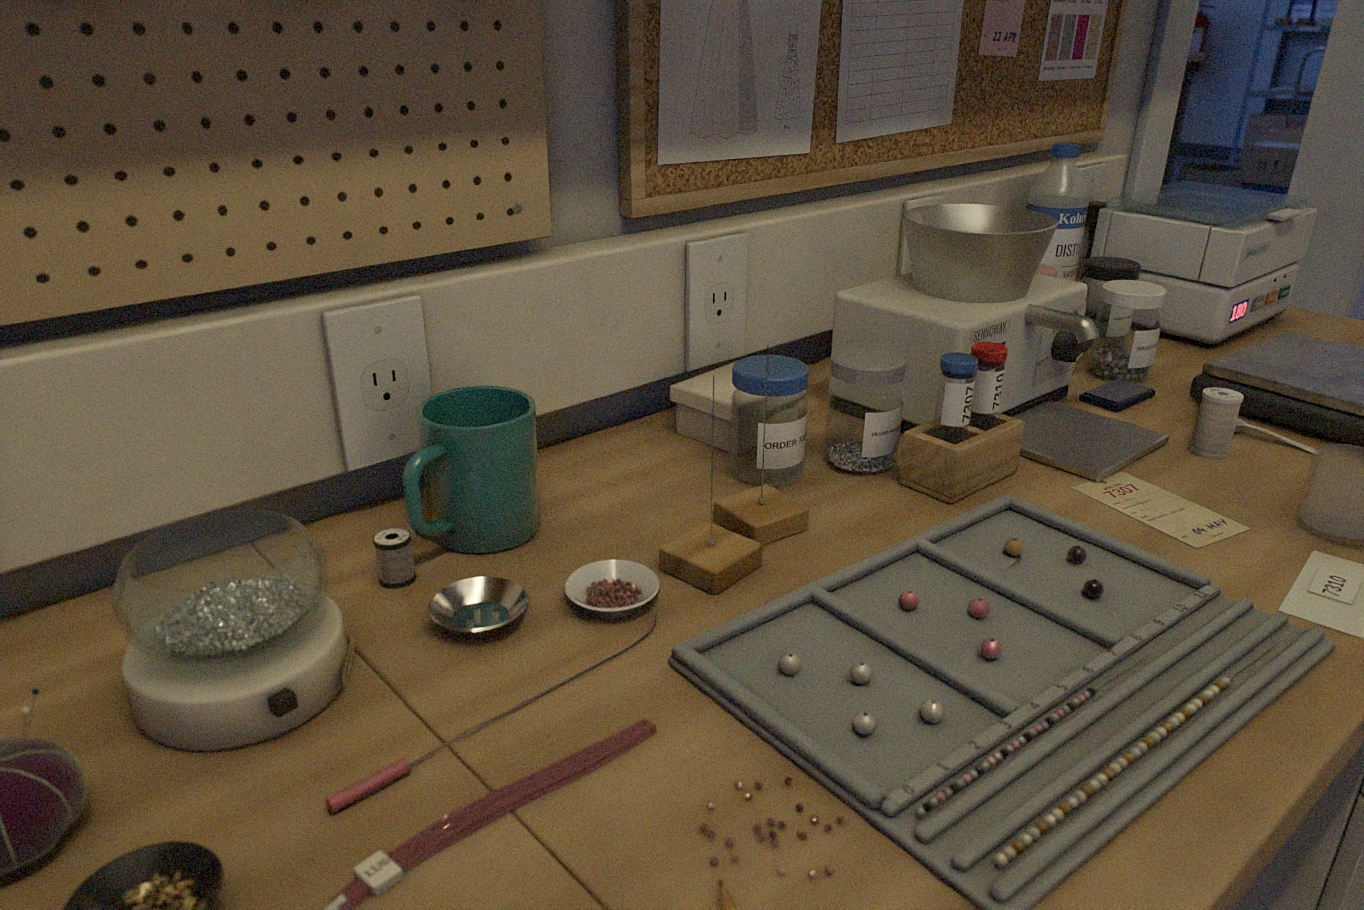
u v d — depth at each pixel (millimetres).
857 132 994
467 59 684
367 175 664
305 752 506
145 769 495
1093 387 988
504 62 703
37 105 535
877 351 801
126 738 515
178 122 581
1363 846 917
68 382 573
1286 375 903
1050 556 675
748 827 461
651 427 892
